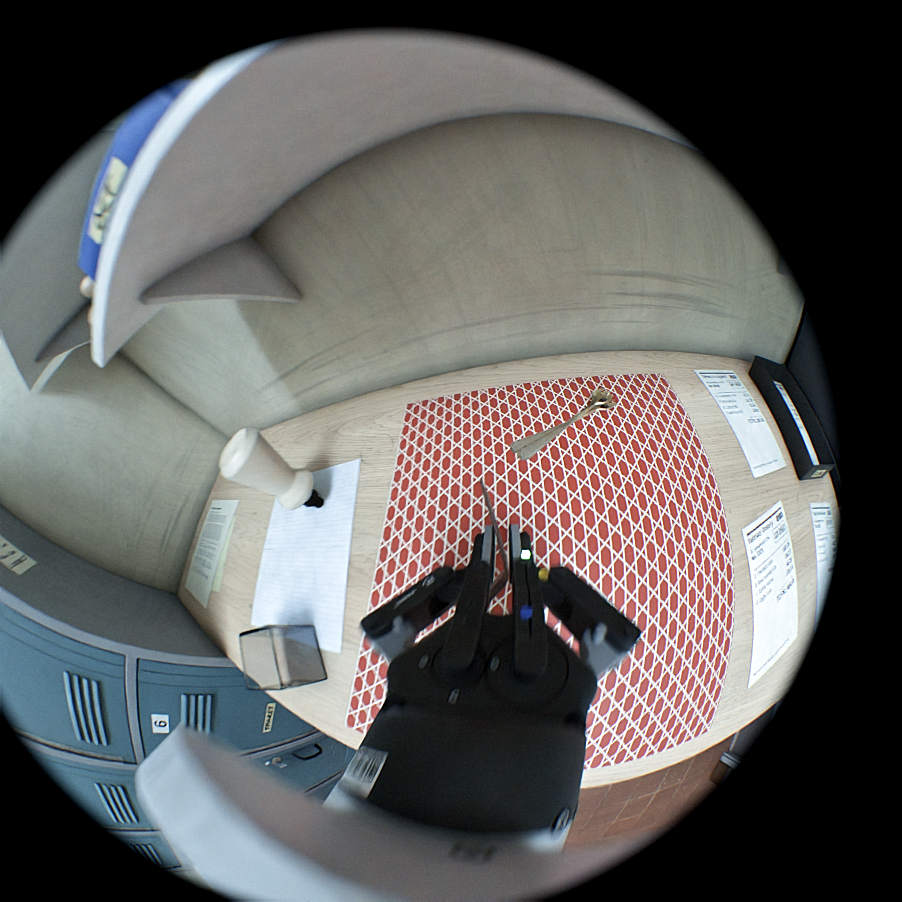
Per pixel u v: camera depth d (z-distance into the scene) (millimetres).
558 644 62
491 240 187
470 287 256
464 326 316
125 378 412
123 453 431
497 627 81
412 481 322
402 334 352
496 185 116
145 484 497
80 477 298
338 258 243
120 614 218
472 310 288
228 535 497
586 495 203
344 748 495
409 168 117
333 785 379
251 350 410
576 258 162
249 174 61
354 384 474
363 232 206
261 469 262
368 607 261
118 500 411
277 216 176
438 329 331
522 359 340
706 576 82
